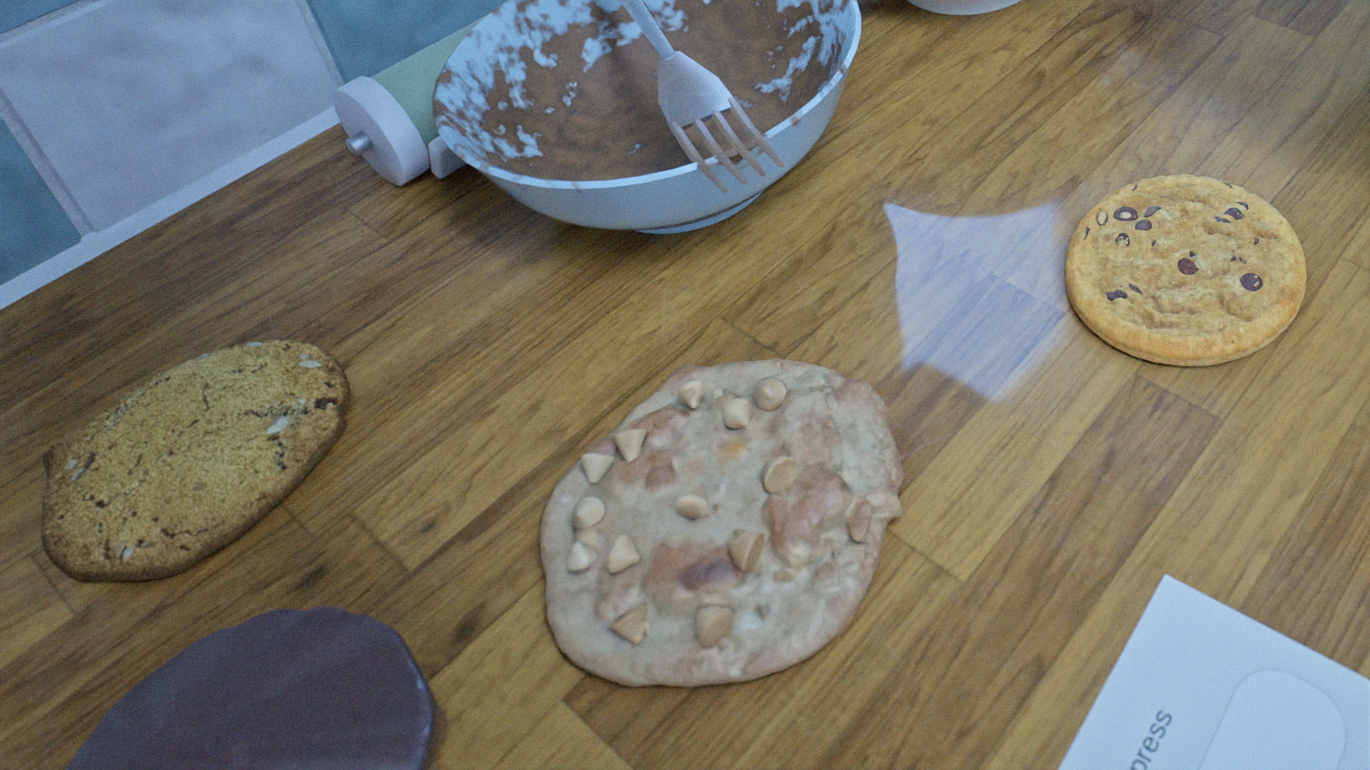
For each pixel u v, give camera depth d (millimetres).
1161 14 577
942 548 355
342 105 485
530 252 462
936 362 411
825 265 450
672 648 321
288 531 368
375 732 302
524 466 383
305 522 370
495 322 433
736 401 371
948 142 506
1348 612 335
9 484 385
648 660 320
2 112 437
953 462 379
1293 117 511
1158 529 358
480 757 312
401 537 364
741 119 423
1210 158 491
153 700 307
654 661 319
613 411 400
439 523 368
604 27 517
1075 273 429
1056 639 332
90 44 451
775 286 443
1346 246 449
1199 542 354
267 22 500
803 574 337
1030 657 328
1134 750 307
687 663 319
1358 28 562
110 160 468
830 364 412
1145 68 543
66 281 458
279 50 507
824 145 507
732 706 320
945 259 451
